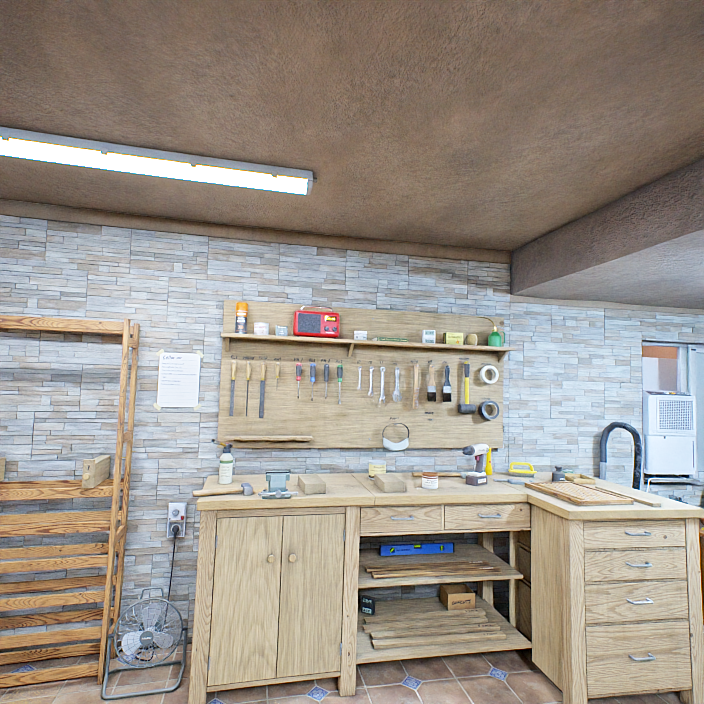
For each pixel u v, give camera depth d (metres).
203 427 2.642
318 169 1.986
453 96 1.470
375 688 2.240
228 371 2.647
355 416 2.792
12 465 2.437
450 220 2.547
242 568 2.110
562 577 2.158
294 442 2.707
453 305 3.005
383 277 2.913
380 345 2.819
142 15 1.197
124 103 1.572
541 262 2.779
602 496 2.335
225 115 1.612
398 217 2.522
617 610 2.152
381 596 2.812
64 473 2.482
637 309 3.300
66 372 2.508
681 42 1.244
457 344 2.859
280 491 2.046
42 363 2.484
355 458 2.819
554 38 1.229
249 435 2.651
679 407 3.318
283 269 2.780
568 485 2.555
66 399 2.502
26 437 2.453
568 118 1.577
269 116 1.608
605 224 2.297
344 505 2.203
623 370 3.252
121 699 2.139
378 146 1.782
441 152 1.815
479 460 2.605
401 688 2.246
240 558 2.110
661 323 3.333
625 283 2.681
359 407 2.800
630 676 2.147
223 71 1.389
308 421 2.730
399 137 1.714
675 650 2.203
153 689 2.204
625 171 1.947
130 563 2.529
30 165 2.069
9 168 2.111
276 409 2.694
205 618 2.064
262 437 2.616
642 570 2.190
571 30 1.202
